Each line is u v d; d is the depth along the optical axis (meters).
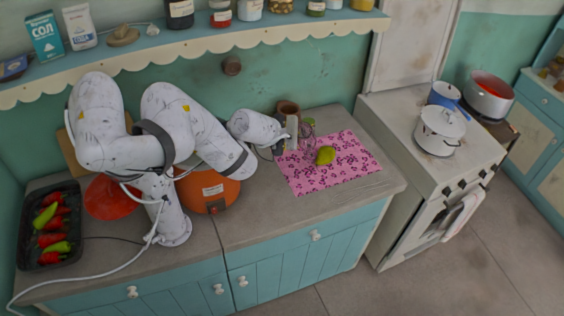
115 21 0.825
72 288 0.789
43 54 0.686
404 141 1.215
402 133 1.248
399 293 1.611
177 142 0.488
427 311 1.528
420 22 1.223
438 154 1.139
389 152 1.311
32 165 1.021
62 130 0.971
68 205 0.986
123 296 0.948
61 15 0.735
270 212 1.015
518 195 2.102
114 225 0.950
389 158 1.321
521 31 1.605
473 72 1.520
